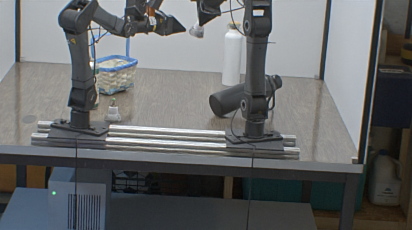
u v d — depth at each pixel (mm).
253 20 3089
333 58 3895
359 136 3237
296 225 4028
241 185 4730
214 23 4072
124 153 3119
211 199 4242
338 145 3303
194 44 4099
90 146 3123
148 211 4072
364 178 4447
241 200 4252
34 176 4455
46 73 3951
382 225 4464
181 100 3701
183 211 4095
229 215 4085
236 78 3937
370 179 4617
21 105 3515
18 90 3695
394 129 4773
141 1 3275
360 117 3238
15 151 3114
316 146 3279
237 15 4062
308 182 4240
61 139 3115
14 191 4191
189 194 4449
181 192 4474
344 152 3237
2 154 3127
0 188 4484
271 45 4102
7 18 3864
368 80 3050
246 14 3101
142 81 3925
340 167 3139
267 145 3146
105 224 3767
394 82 4195
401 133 4697
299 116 3597
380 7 2978
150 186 4441
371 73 3047
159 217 4020
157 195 4247
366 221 4459
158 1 3308
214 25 4074
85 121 3155
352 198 3183
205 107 3633
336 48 3832
